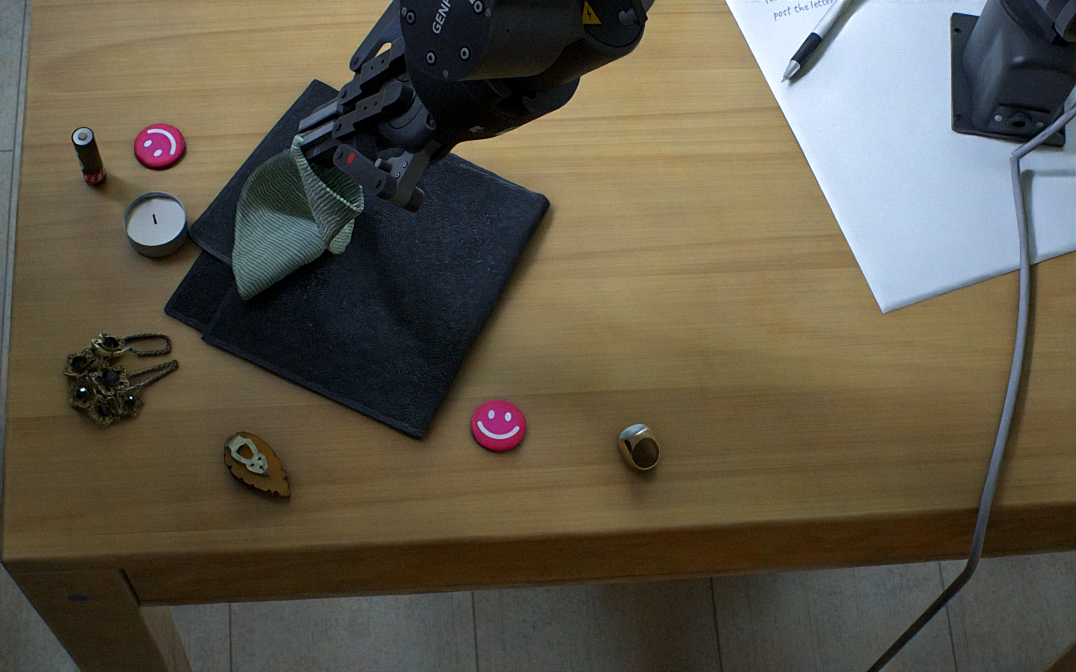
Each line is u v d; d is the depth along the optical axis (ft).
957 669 5.700
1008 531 3.503
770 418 3.352
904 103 3.678
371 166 2.761
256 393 3.307
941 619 5.770
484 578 3.493
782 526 3.274
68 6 3.655
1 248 6.133
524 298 3.427
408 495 3.240
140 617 3.522
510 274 3.421
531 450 3.294
